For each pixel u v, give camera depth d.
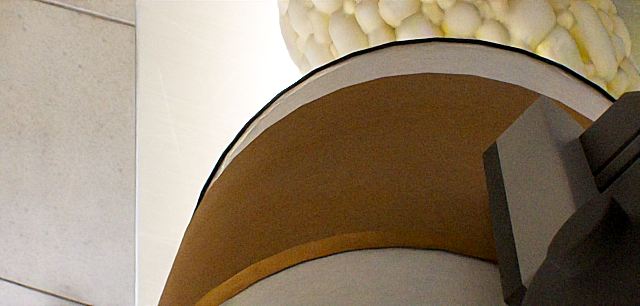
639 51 0.464
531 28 0.398
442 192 0.140
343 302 0.120
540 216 0.110
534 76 0.197
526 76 0.195
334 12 0.407
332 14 0.407
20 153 1.810
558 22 0.405
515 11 0.399
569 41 0.402
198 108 0.530
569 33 0.404
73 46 1.697
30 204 1.850
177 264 0.165
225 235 0.149
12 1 1.691
